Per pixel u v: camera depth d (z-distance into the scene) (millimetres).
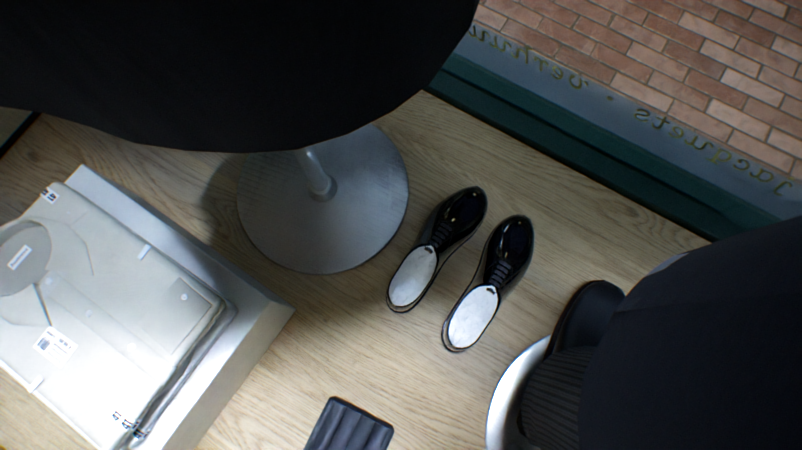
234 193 883
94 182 720
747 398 176
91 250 636
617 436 261
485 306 737
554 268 840
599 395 294
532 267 841
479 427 770
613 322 326
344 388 788
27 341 603
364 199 864
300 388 788
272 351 805
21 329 609
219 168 897
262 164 886
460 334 724
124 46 161
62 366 591
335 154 888
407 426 771
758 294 202
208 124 208
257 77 178
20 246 643
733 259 246
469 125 918
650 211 868
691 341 229
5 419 778
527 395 718
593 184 883
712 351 210
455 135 912
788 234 224
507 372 784
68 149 910
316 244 843
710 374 203
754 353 185
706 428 193
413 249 758
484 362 798
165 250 690
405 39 197
